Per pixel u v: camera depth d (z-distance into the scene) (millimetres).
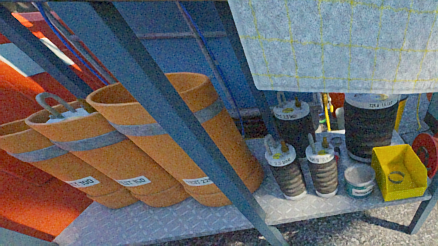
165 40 687
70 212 671
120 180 502
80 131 398
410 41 257
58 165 465
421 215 728
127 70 229
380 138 666
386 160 721
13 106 611
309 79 270
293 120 614
